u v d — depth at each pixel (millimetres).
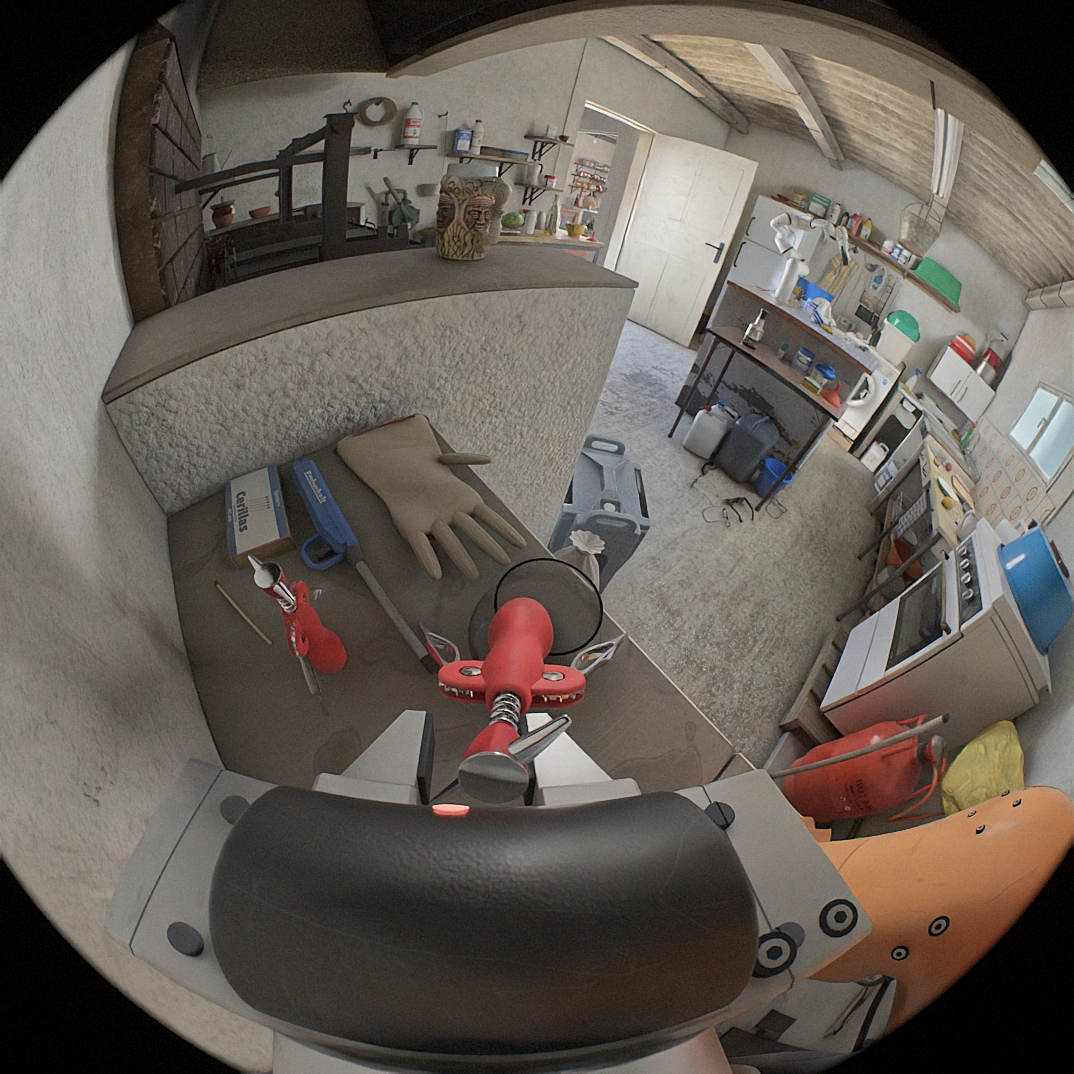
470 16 381
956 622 597
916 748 574
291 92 769
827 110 1030
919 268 1674
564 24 354
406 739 88
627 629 1335
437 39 509
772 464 1999
